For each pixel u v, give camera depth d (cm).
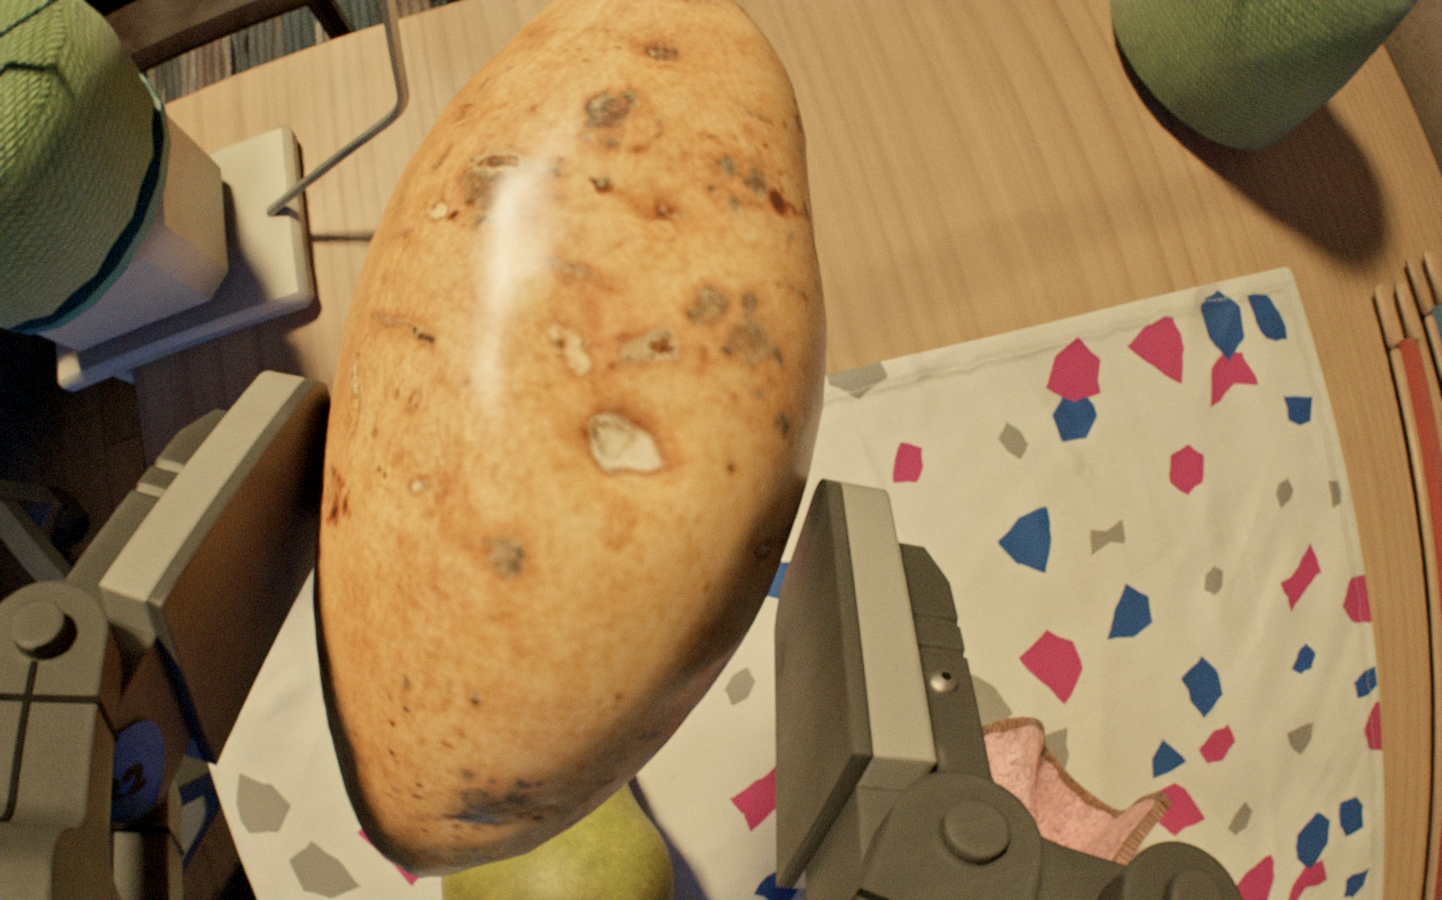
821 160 29.7
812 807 6.8
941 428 28.8
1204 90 27.8
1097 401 29.4
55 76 13.9
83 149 15.5
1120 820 23.4
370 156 28.4
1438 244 32.5
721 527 7.6
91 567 6.2
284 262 26.5
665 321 7.4
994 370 29.2
